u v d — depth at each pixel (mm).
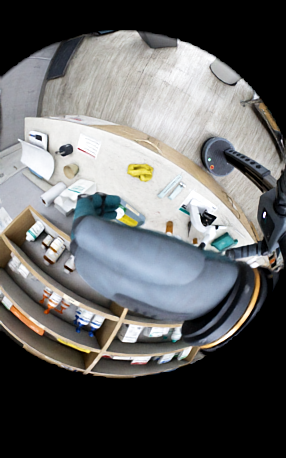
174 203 542
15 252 297
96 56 403
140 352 137
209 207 446
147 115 949
